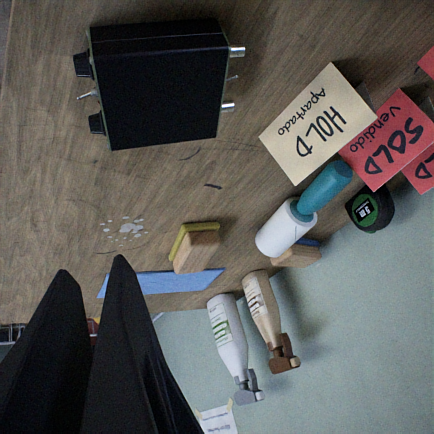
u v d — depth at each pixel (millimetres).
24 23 243
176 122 309
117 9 252
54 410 118
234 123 386
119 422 86
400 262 618
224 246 660
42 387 115
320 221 668
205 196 498
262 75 338
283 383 841
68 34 258
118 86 262
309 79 356
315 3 284
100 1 244
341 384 705
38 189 400
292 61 331
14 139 330
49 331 124
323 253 762
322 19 299
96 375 98
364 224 583
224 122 381
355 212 600
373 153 446
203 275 753
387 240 641
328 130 361
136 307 131
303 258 701
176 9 263
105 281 659
